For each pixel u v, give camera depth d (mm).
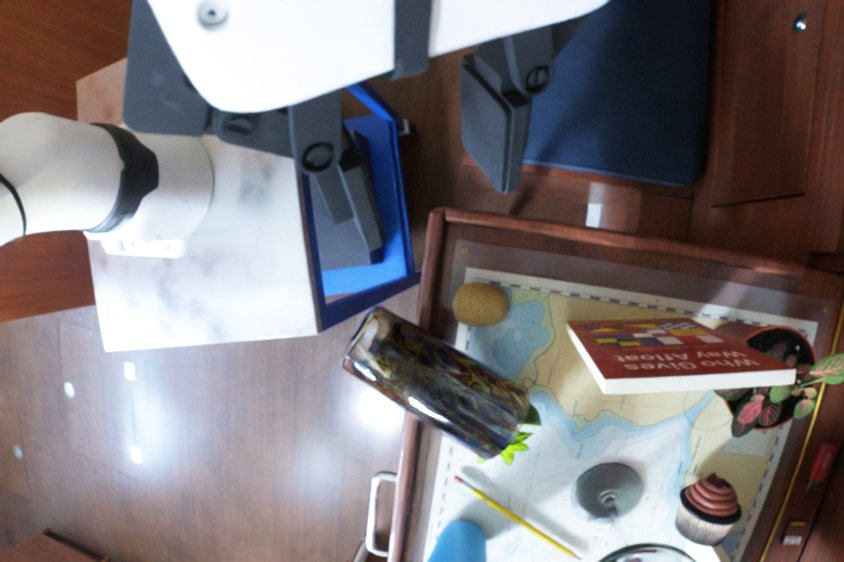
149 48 74
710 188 667
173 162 462
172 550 1612
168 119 89
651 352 283
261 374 1403
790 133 435
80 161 335
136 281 560
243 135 98
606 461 426
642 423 415
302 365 1372
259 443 1441
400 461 434
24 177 282
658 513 423
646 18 655
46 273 782
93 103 542
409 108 1216
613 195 901
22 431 1714
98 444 1608
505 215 388
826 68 370
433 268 404
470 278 426
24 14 633
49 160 303
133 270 559
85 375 1568
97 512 1679
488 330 430
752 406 299
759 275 377
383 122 1017
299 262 513
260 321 532
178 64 80
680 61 658
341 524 1429
